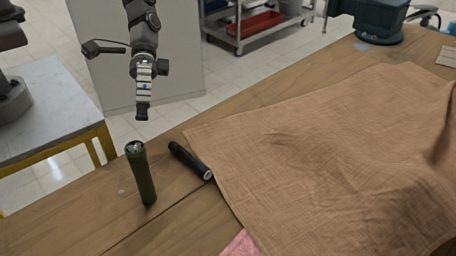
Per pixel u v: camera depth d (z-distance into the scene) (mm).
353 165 518
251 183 554
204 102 2262
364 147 593
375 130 622
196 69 2175
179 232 486
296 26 3248
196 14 1937
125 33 1862
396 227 430
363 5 947
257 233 473
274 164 587
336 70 844
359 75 789
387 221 433
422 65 852
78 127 661
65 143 655
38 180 1740
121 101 2130
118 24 1817
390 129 627
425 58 881
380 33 946
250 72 2564
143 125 2083
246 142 634
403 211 429
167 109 2211
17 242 481
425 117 621
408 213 428
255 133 649
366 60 881
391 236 429
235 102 745
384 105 685
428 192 423
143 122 2107
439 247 456
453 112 659
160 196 540
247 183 554
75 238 483
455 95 672
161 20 1887
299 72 841
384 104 688
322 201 509
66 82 802
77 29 1759
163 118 2134
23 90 698
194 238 478
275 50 2849
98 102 2302
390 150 587
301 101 737
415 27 1042
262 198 525
